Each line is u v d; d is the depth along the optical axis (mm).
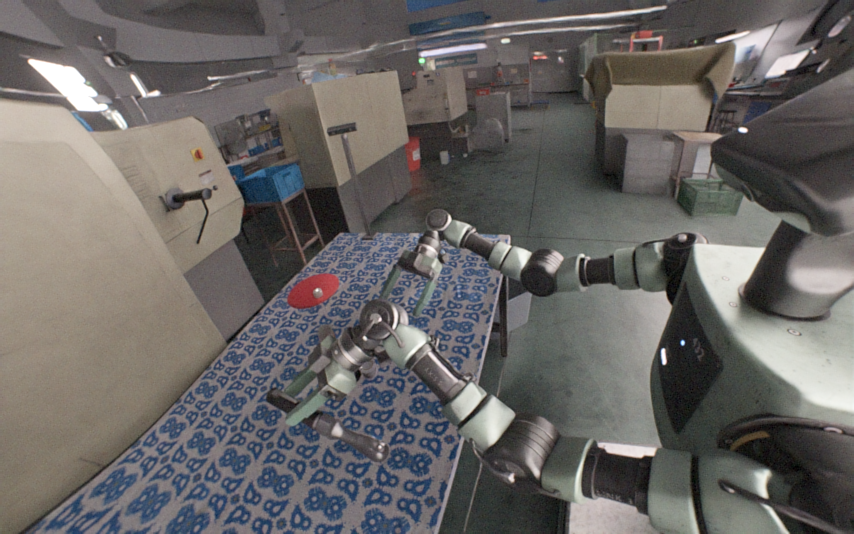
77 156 618
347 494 540
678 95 2807
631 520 732
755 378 266
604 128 3394
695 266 404
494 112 5364
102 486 590
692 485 264
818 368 249
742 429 275
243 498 538
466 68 9677
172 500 544
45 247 589
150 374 779
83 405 652
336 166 2428
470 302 973
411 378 765
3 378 570
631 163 2981
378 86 2873
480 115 5471
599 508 776
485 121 5175
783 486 236
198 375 935
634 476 309
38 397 601
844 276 270
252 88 8780
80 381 644
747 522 225
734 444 280
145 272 763
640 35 4325
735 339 291
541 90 13385
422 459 589
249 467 595
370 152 2878
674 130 3029
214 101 7636
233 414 717
